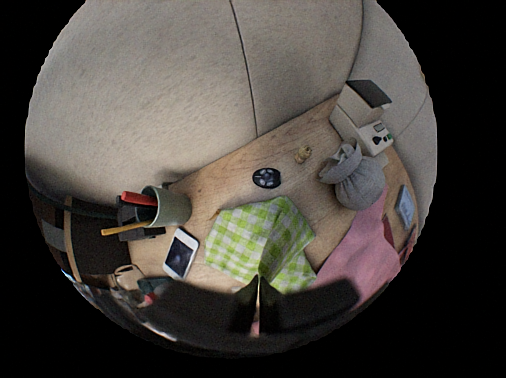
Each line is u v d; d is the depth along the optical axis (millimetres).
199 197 221
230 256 139
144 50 64
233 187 213
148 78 86
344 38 98
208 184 230
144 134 133
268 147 233
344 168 99
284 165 205
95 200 171
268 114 212
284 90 175
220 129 192
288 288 93
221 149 241
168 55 79
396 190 79
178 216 170
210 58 98
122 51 52
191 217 204
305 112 247
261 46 103
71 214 79
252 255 124
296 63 135
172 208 159
